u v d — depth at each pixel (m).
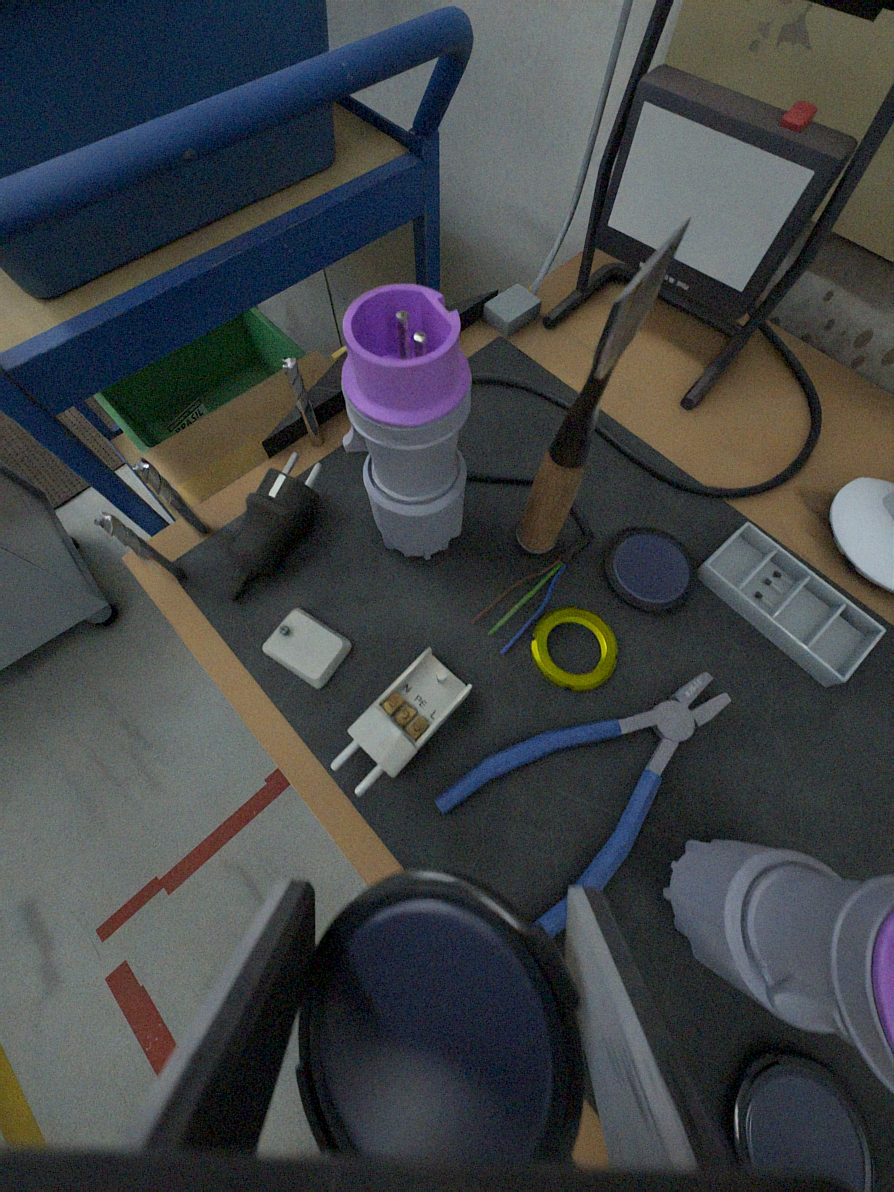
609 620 0.309
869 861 0.257
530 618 0.306
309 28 0.407
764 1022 0.229
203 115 0.306
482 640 0.302
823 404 0.389
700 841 0.260
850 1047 0.226
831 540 0.338
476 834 0.259
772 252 0.301
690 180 0.303
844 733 0.284
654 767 0.269
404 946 0.104
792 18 0.299
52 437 0.429
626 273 0.436
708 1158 0.059
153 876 1.000
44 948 0.948
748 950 0.183
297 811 1.053
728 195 0.295
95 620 1.169
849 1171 0.204
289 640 0.292
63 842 1.021
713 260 0.326
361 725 0.251
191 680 1.162
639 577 0.313
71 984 0.927
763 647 0.304
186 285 0.421
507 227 0.573
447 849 0.256
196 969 0.939
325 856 1.020
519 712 0.285
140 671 1.169
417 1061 0.097
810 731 0.284
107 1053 0.887
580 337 0.414
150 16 0.338
